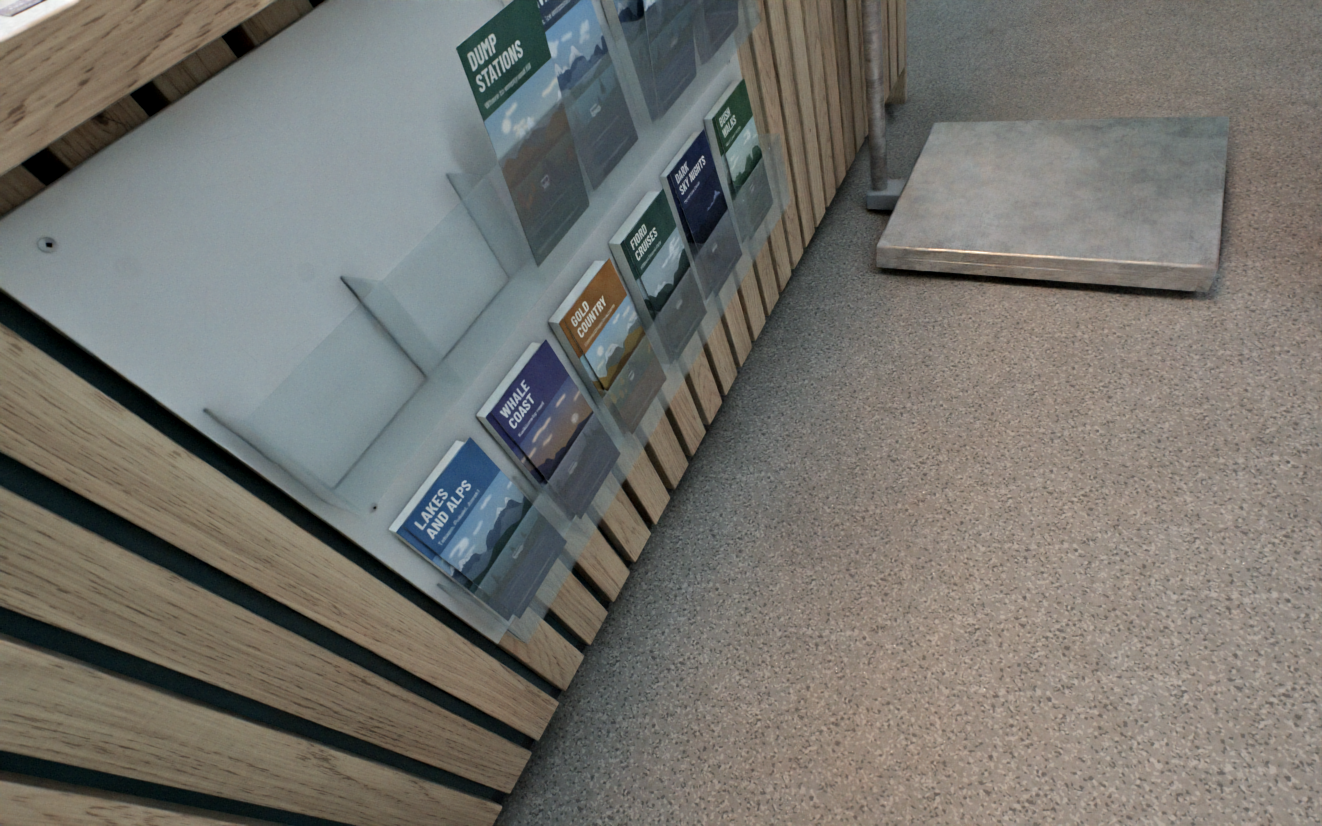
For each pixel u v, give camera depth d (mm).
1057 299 1200
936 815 773
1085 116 1506
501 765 790
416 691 674
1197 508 910
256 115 417
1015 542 947
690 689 938
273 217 438
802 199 1251
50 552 376
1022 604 892
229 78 400
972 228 1259
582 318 711
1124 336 1113
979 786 780
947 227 1279
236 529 464
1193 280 1088
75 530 384
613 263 771
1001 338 1178
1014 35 1804
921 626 909
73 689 399
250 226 427
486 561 657
